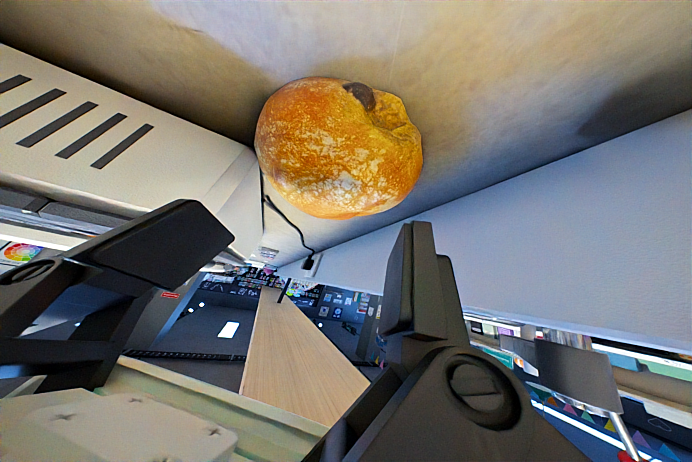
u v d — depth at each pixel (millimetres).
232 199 118
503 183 112
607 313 59
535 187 95
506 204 105
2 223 107
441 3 53
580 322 63
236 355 2951
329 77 78
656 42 52
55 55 92
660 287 53
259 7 61
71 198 80
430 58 65
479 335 1684
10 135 74
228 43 73
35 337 2475
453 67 67
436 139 96
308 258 451
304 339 521
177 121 103
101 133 87
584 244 71
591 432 2909
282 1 59
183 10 66
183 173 97
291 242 449
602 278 63
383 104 76
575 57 58
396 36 62
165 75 91
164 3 65
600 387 182
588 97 67
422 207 166
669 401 862
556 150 89
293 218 268
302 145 71
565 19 52
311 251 521
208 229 73
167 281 62
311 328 663
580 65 60
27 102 79
